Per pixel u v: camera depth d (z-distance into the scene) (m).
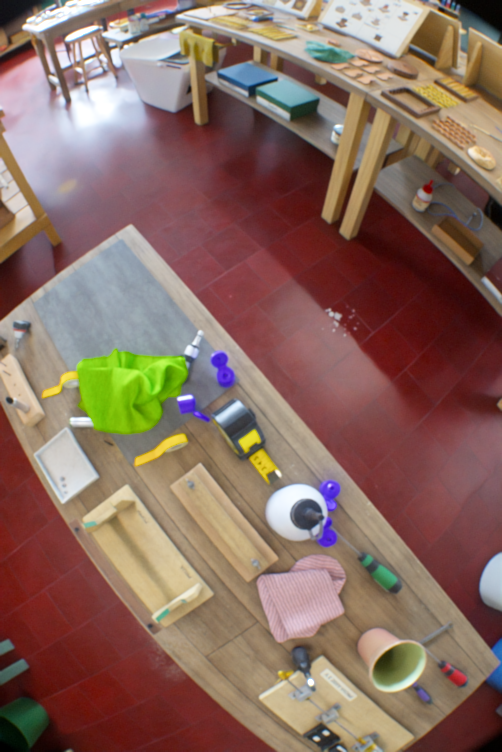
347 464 1.399
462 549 1.289
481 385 1.498
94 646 1.162
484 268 1.286
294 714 0.462
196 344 0.650
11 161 1.127
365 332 1.560
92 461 0.606
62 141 1.977
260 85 1.554
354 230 1.649
